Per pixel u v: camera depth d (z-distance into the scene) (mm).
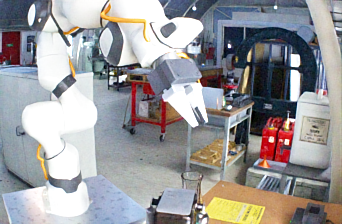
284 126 3214
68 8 727
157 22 518
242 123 4157
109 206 1010
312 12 1044
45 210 922
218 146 3554
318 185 2590
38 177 2564
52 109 855
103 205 1014
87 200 996
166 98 500
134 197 2802
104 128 5056
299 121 1393
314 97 1418
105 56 615
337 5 3321
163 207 578
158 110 4593
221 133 4963
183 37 509
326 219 869
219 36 11437
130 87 9578
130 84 9336
